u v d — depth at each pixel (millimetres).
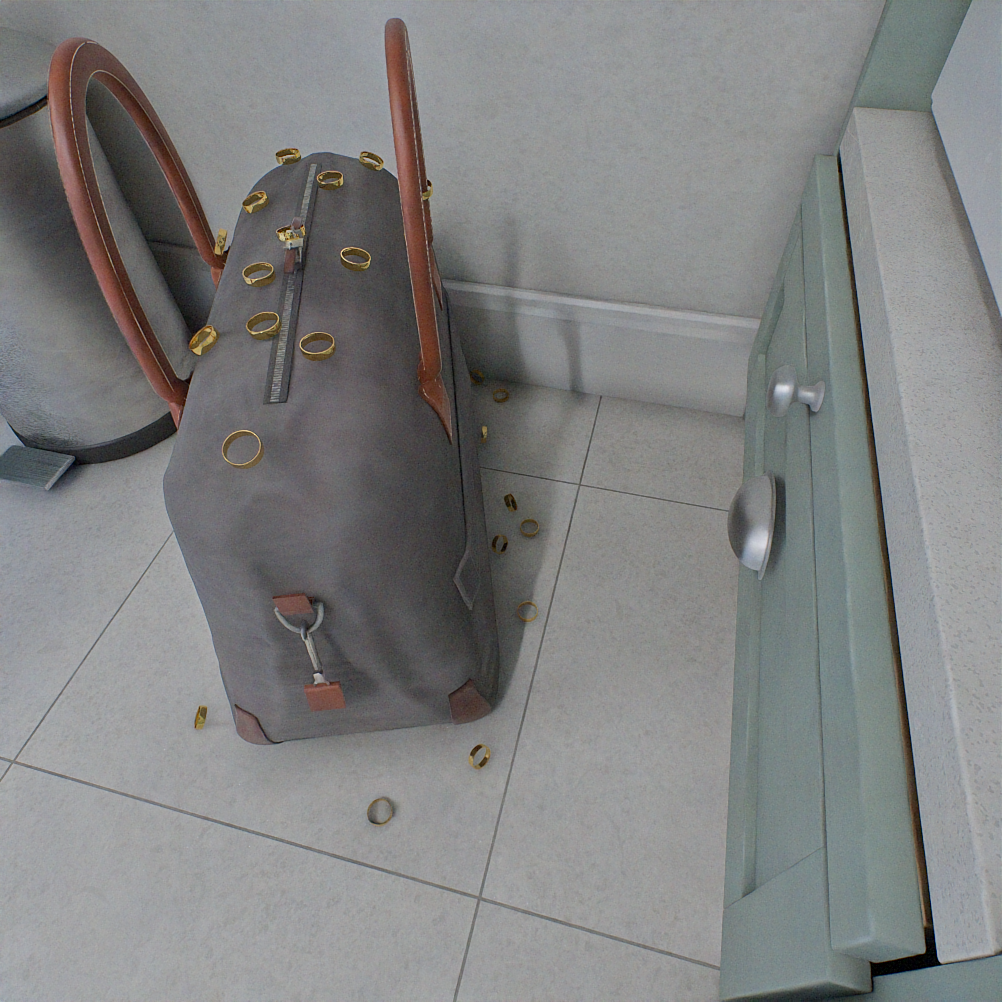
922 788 258
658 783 594
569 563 742
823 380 439
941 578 282
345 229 533
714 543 755
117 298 408
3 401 781
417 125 498
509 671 664
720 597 711
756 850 423
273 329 431
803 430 468
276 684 489
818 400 433
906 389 355
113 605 722
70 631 703
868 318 431
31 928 536
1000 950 201
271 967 516
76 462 847
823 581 363
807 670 363
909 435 335
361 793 595
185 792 599
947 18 521
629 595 715
